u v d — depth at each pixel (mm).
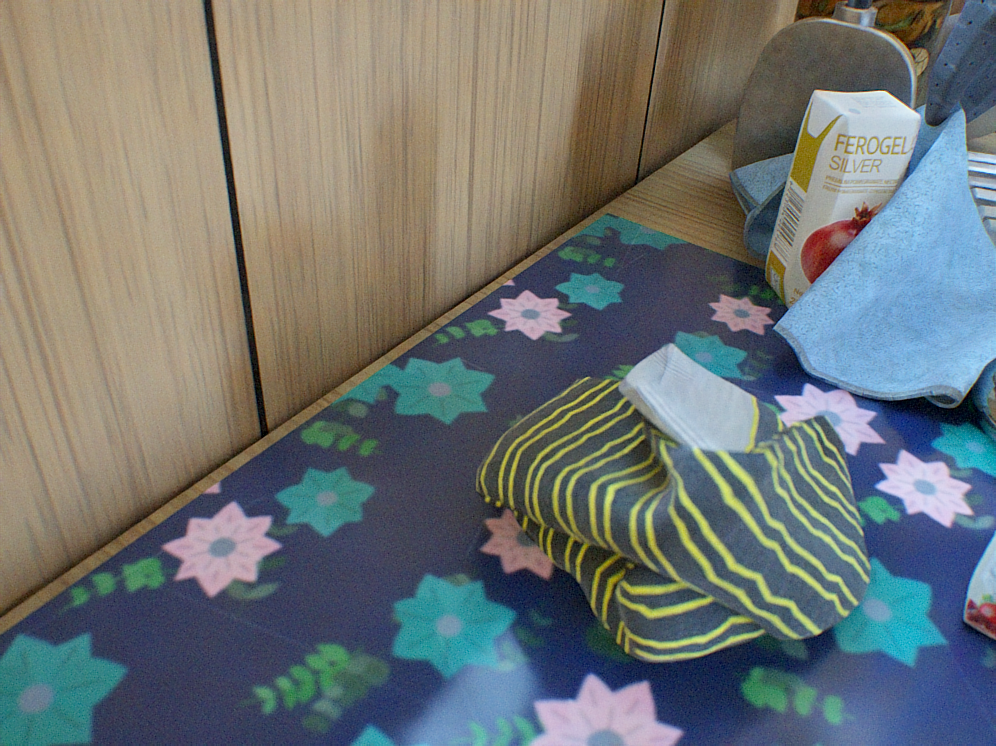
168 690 267
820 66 495
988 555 288
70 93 241
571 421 321
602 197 549
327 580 304
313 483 340
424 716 265
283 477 342
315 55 310
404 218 391
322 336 376
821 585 270
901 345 423
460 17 366
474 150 414
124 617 287
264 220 322
